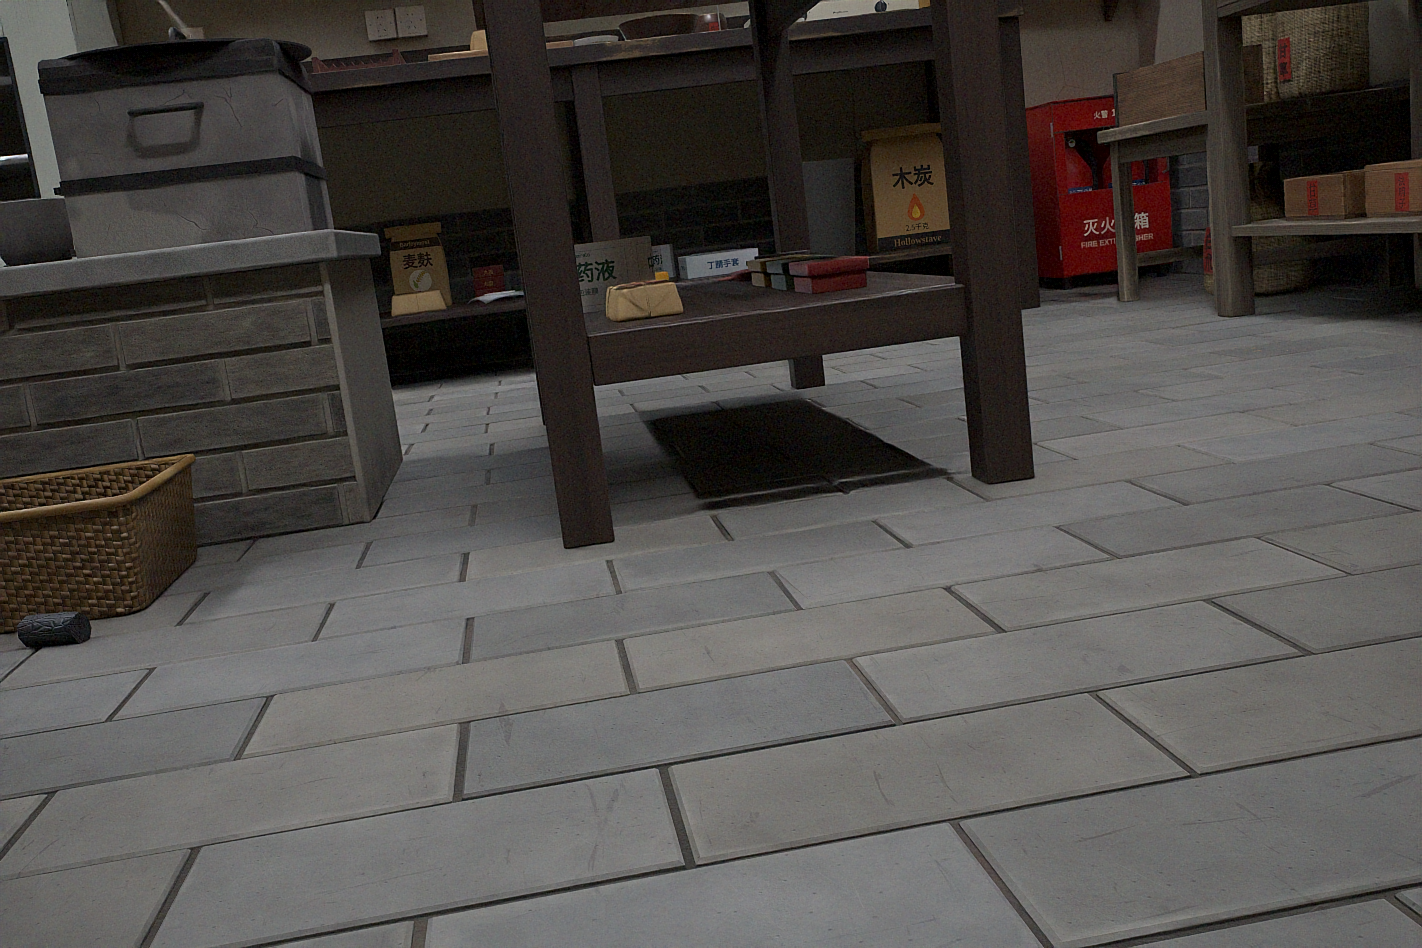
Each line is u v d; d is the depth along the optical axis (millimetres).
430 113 3528
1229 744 819
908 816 775
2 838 911
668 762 901
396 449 2315
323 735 1032
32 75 3486
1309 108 3099
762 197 4336
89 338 1768
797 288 1844
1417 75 2996
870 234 4121
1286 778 765
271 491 1838
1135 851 704
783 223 2639
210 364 1795
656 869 752
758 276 2129
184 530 1691
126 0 3977
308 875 796
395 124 4139
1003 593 1177
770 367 3161
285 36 4054
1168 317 3167
